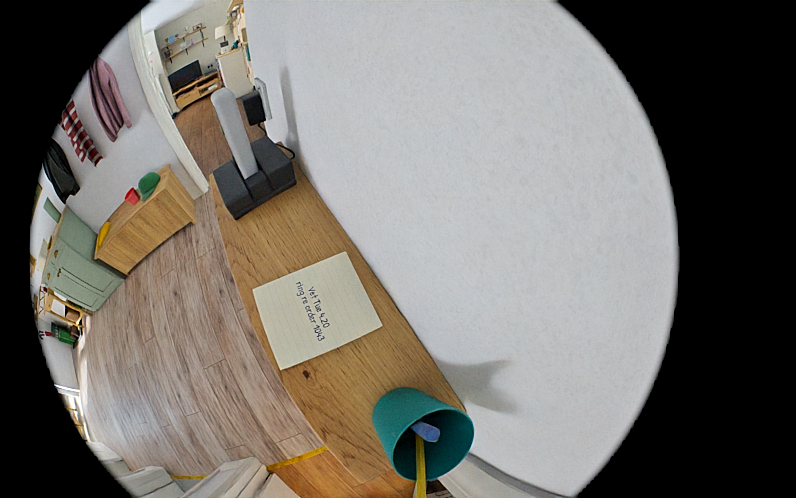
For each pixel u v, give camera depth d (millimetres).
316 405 182
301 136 237
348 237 269
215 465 566
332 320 216
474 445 204
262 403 834
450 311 138
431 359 210
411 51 55
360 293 230
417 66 59
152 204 851
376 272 244
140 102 436
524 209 57
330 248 260
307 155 255
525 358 80
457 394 189
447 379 198
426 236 125
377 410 168
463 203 86
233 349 941
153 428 542
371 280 246
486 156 62
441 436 132
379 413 158
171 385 761
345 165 174
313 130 193
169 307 979
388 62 69
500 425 120
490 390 123
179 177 1106
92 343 606
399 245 163
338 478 660
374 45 66
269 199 284
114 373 610
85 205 450
